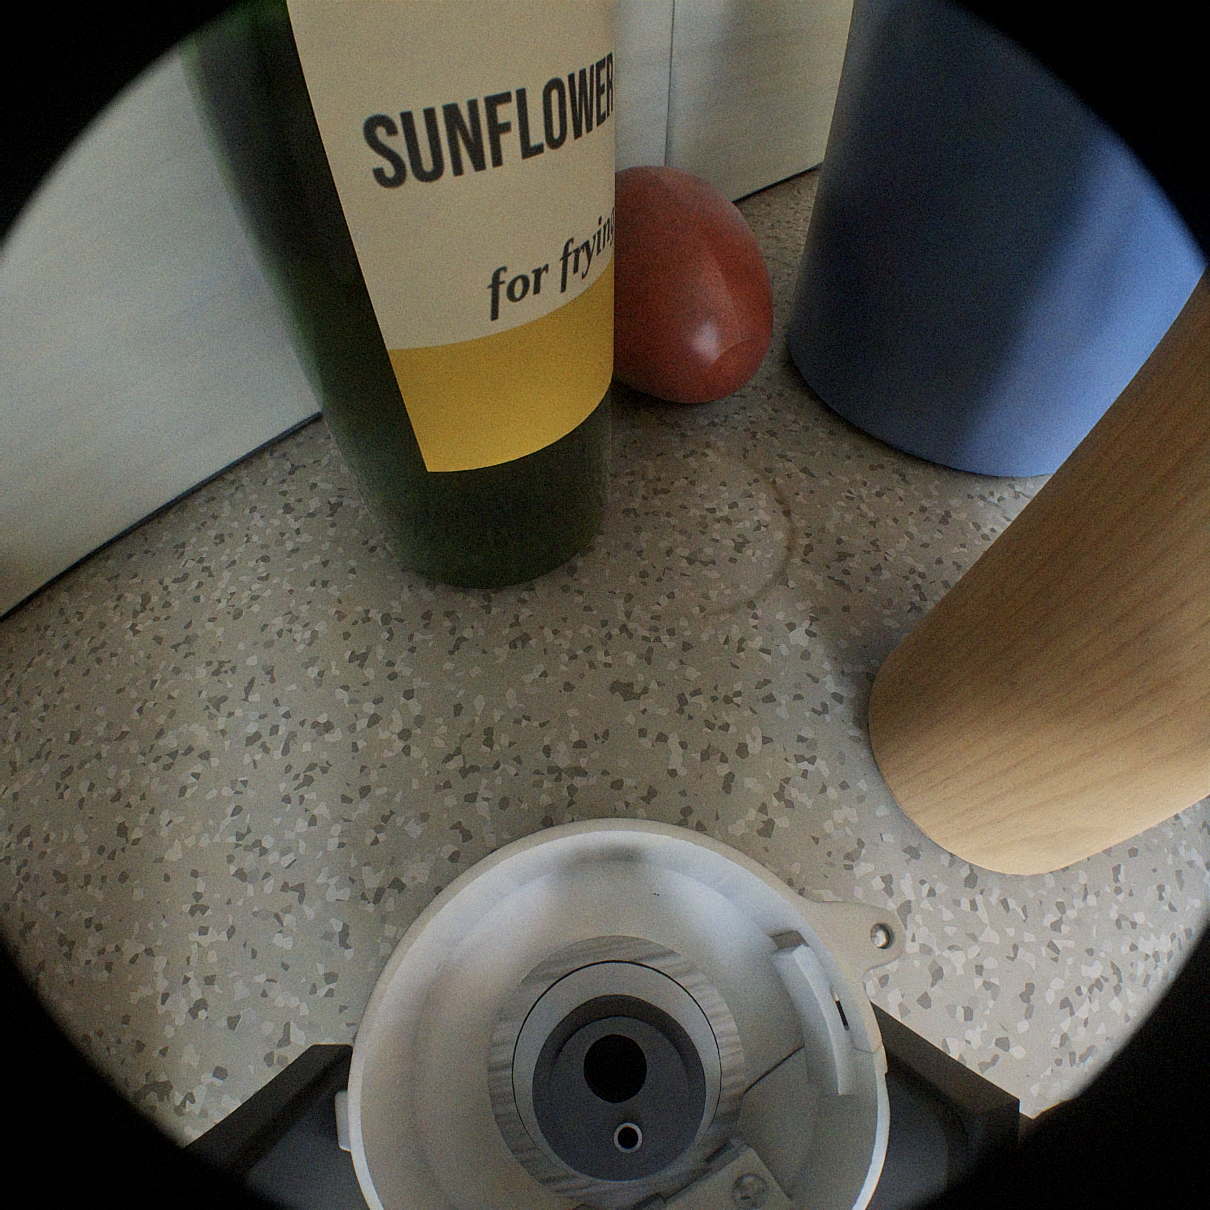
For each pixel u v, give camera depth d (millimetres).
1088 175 98
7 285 102
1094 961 99
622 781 122
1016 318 127
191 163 117
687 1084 60
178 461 158
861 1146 57
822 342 172
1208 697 57
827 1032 67
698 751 125
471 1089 76
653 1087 60
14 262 100
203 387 151
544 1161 69
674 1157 56
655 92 195
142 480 153
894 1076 57
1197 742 61
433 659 138
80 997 96
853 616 143
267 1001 99
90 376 128
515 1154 69
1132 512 59
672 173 150
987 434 153
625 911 90
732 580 150
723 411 185
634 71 183
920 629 112
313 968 103
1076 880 108
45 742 126
